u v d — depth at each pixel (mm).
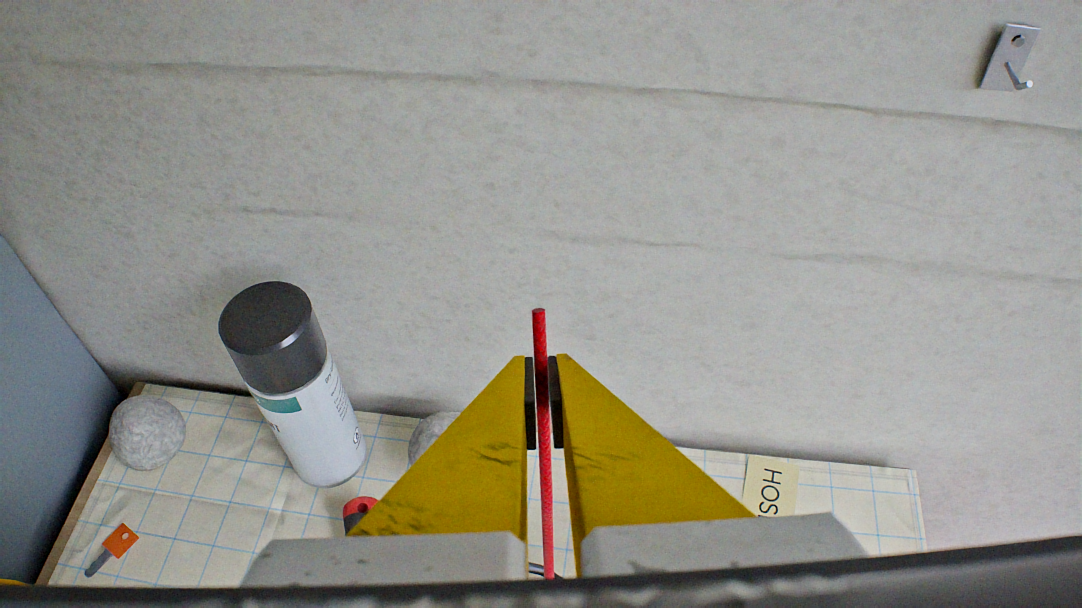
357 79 447
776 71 394
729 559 67
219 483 668
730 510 86
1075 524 734
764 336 562
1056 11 346
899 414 618
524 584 56
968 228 456
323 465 632
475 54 413
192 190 527
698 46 391
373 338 645
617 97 431
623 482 97
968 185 435
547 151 464
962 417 610
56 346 667
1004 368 549
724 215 478
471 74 422
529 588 55
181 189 528
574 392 144
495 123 455
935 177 435
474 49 411
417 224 535
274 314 529
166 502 656
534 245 533
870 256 483
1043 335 521
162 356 711
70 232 593
